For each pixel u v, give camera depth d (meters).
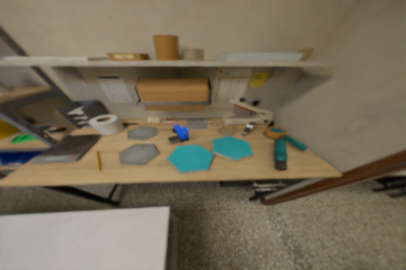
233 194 1.196
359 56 0.464
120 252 0.380
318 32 0.542
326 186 0.598
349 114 0.498
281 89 0.768
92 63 0.437
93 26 0.501
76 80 0.678
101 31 0.515
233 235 0.923
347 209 1.084
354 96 0.482
